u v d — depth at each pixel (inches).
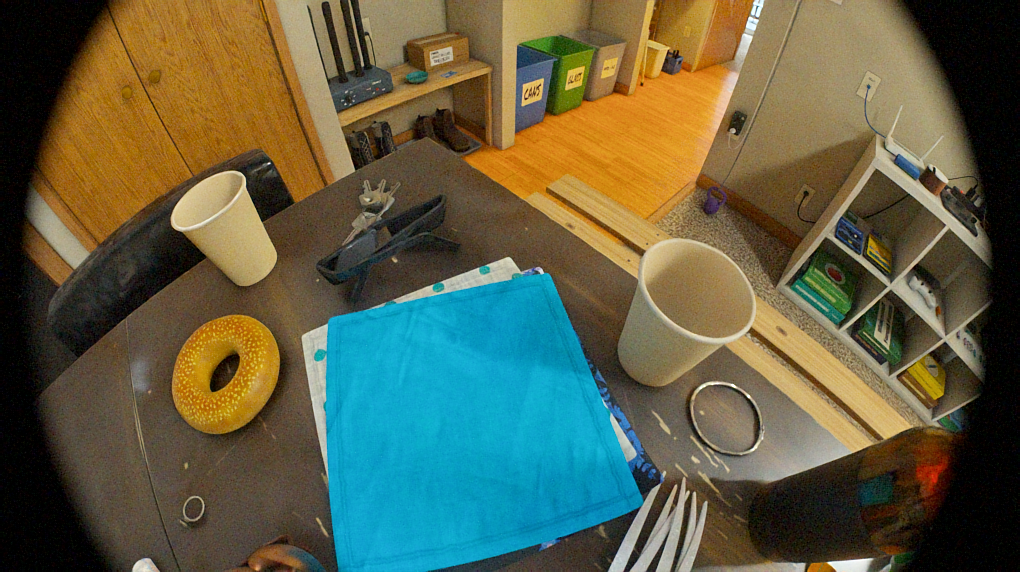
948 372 39.04
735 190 68.74
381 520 7.80
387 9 59.24
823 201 53.96
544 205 32.52
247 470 8.36
